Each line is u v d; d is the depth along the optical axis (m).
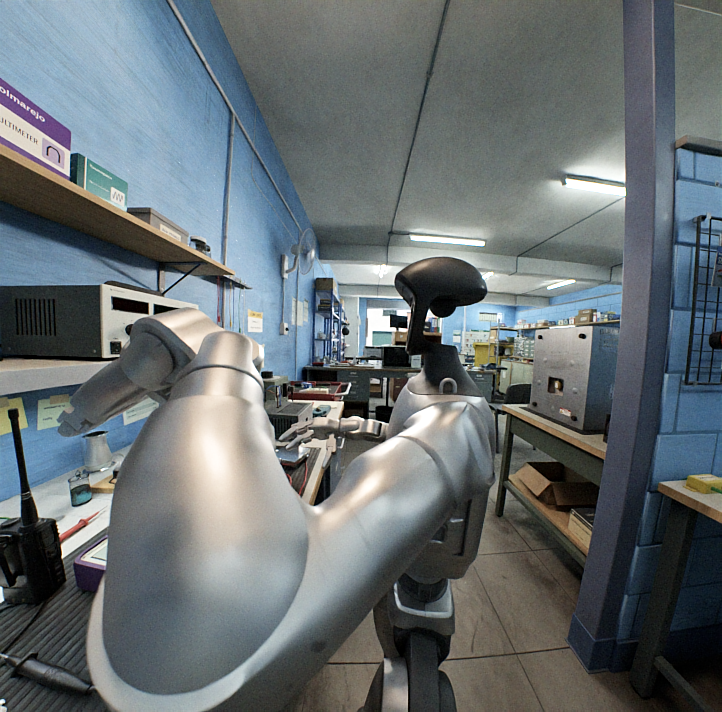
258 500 0.078
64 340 0.362
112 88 0.527
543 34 0.901
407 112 1.340
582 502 1.014
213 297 1.049
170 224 0.606
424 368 0.328
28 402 0.416
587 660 0.633
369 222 2.814
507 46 0.960
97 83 0.493
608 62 0.972
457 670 0.649
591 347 0.893
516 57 1.000
